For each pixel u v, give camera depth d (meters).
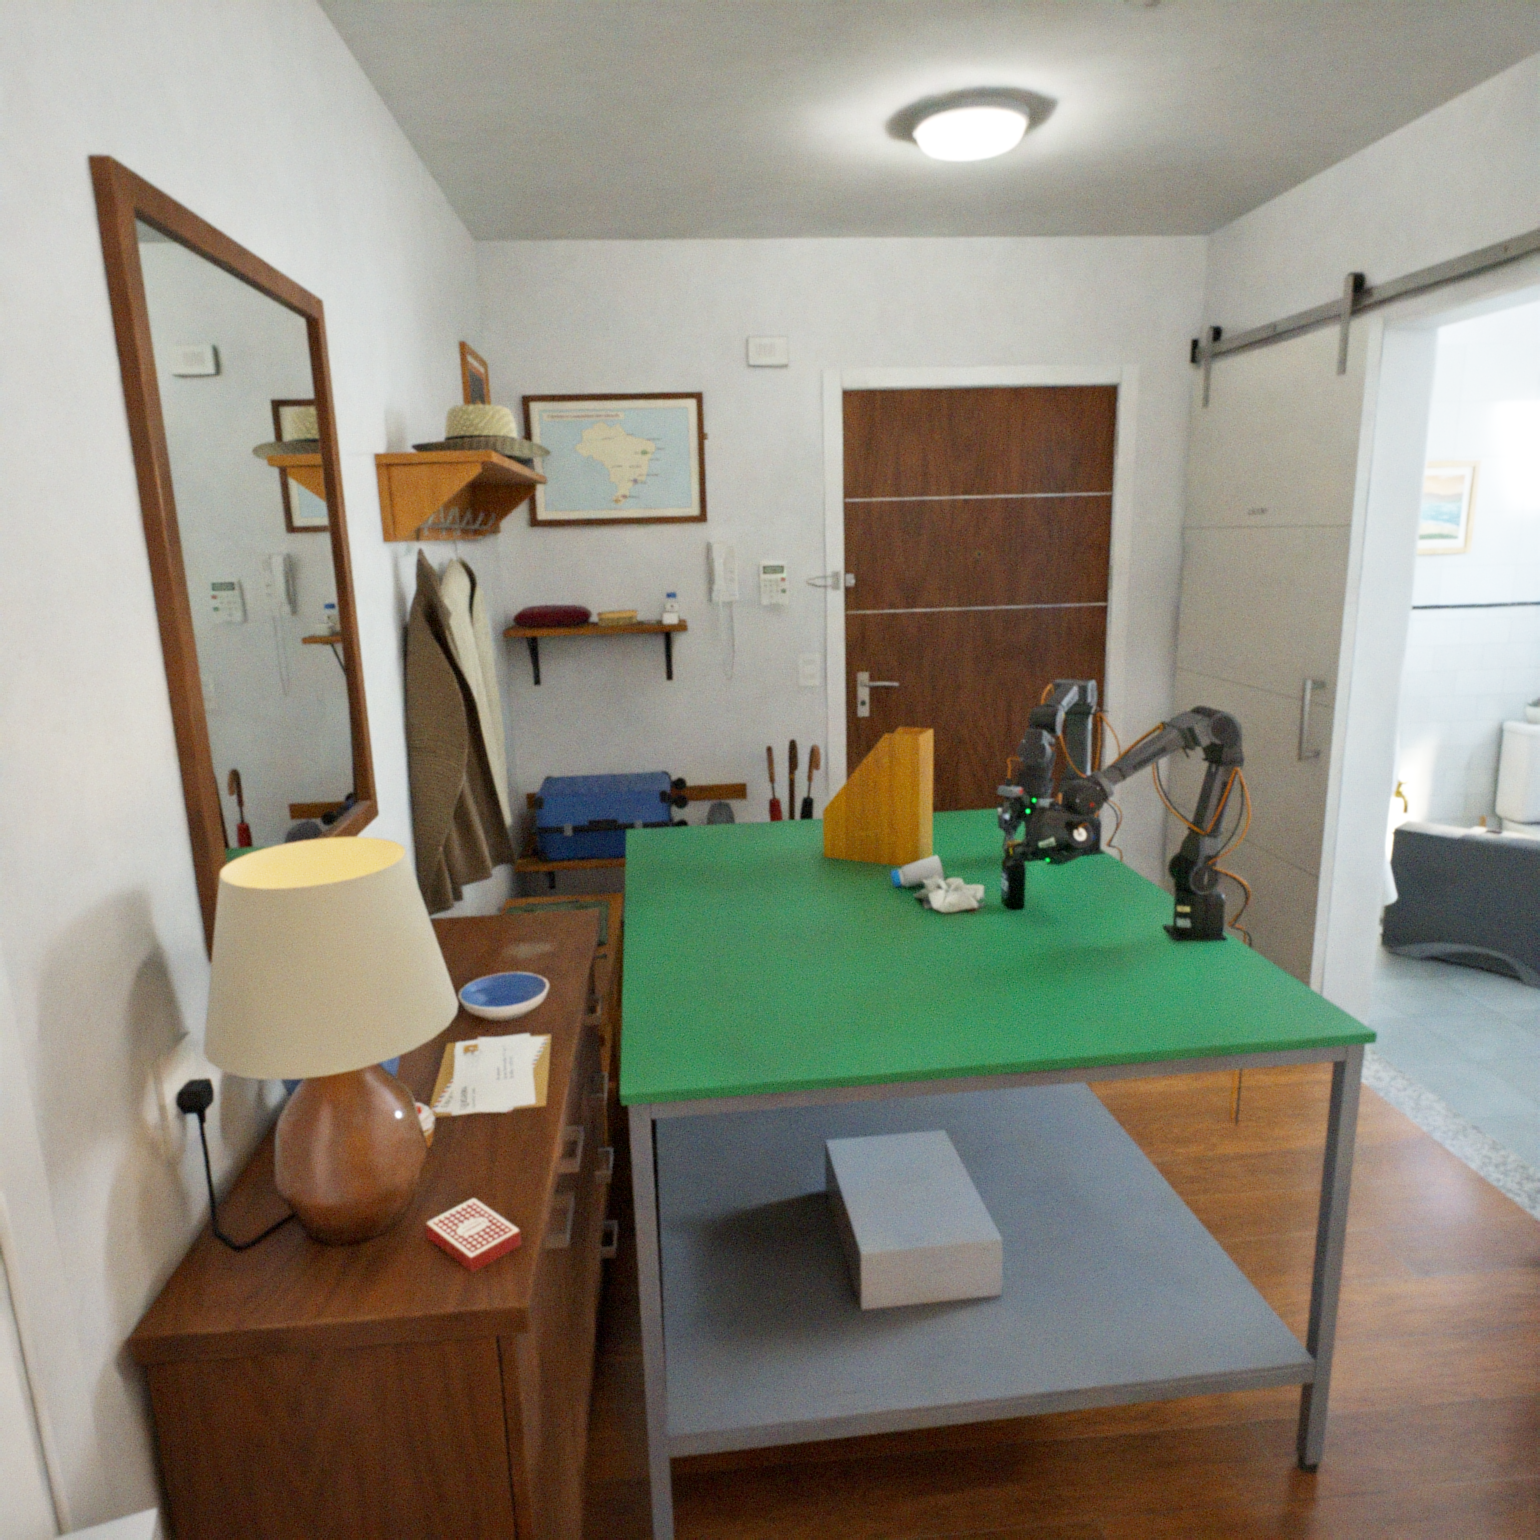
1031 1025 1.735
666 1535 1.743
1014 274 3.798
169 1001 1.258
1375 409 2.965
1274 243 3.414
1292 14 2.161
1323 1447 1.921
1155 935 2.097
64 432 1.092
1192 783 4.007
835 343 3.798
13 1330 0.947
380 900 1.151
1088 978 1.908
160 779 1.261
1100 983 1.886
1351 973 3.330
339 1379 1.159
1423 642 4.214
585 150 2.811
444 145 2.747
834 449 3.863
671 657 3.983
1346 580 3.040
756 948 2.088
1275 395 3.350
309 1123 1.201
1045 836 1.981
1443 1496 1.819
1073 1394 1.774
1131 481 3.977
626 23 2.121
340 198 2.094
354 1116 1.208
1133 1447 1.932
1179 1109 3.037
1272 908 3.500
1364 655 3.110
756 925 2.210
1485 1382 2.054
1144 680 4.160
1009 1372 1.811
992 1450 1.934
